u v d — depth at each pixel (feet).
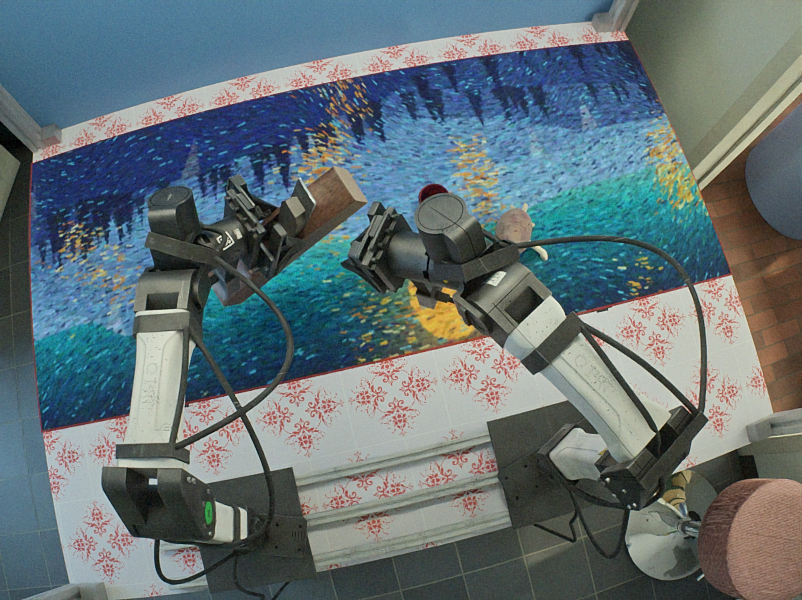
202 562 3.030
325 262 3.589
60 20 2.884
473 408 3.364
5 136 6.697
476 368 3.427
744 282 6.367
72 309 3.497
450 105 3.899
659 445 1.792
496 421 3.259
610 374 1.851
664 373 3.420
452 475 3.261
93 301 3.513
